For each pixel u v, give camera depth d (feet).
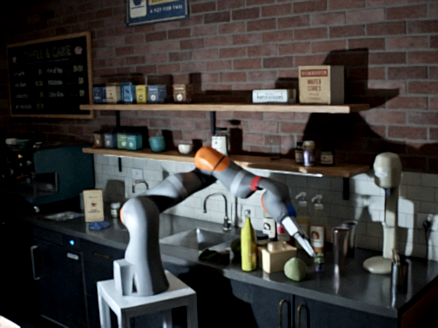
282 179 10.879
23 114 16.702
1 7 17.013
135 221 8.405
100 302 9.175
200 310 9.767
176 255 9.951
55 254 12.643
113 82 13.853
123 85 12.713
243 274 8.881
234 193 8.721
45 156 13.451
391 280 7.809
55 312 13.044
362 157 9.745
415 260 9.118
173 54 12.380
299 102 10.441
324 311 8.069
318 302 8.118
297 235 7.877
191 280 9.807
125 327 8.210
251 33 10.937
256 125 11.159
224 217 11.517
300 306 8.236
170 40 12.399
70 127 15.313
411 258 9.231
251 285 8.919
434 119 8.794
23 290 13.946
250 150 11.355
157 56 12.714
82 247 11.874
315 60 10.079
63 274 12.543
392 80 9.187
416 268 8.733
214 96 11.789
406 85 9.038
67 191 14.022
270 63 10.737
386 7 9.058
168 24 12.357
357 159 9.814
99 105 13.028
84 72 14.408
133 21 13.057
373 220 9.717
